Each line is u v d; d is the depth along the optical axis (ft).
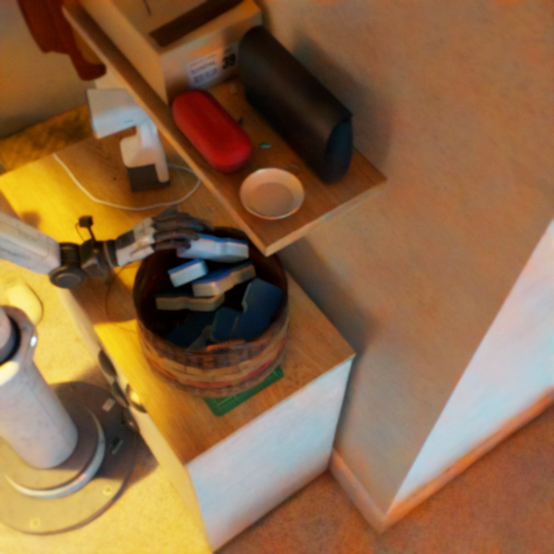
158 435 5.613
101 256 4.589
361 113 3.627
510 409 6.553
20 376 5.315
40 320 8.339
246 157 3.642
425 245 3.735
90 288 5.354
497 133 2.867
